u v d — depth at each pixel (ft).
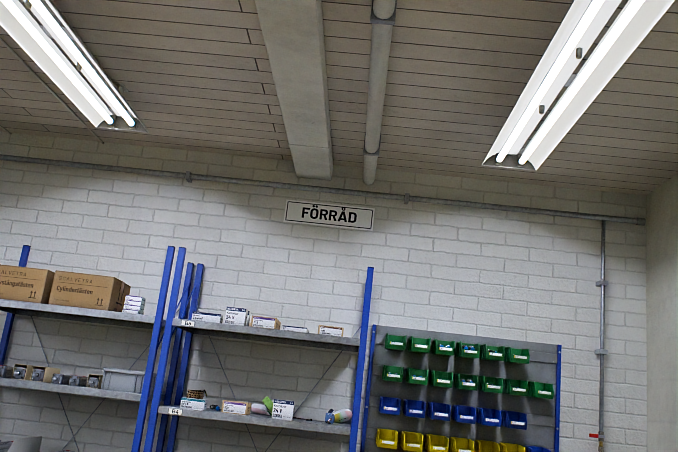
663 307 11.120
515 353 11.555
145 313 11.889
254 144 11.969
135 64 9.408
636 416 11.322
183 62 9.187
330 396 11.480
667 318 10.936
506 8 7.147
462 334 11.693
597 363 11.553
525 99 8.440
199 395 10.901
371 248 12.126
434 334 11.700
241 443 11.307
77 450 11.318
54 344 11.775
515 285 11.916
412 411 10.844
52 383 10.320
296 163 11.715
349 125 10.666
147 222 12.313
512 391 10.906
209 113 10.822
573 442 11.232
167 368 11.640
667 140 9.900
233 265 12.085
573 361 11.567
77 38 7.791
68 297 10.580
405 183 12.429
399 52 8.286
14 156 12.455
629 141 10.082
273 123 10.932
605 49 6.858
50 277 10.811
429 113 9.903
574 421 11.317
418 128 10.481
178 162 12.601
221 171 12.542
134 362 11.641
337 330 10.408
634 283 11.894
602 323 11.531
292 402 10.211
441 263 12.037
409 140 10.994
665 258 11.233
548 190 12.353
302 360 11.640
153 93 10.302
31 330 11.843
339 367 11.601
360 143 11.361
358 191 12.177
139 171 12.341
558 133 9.054
